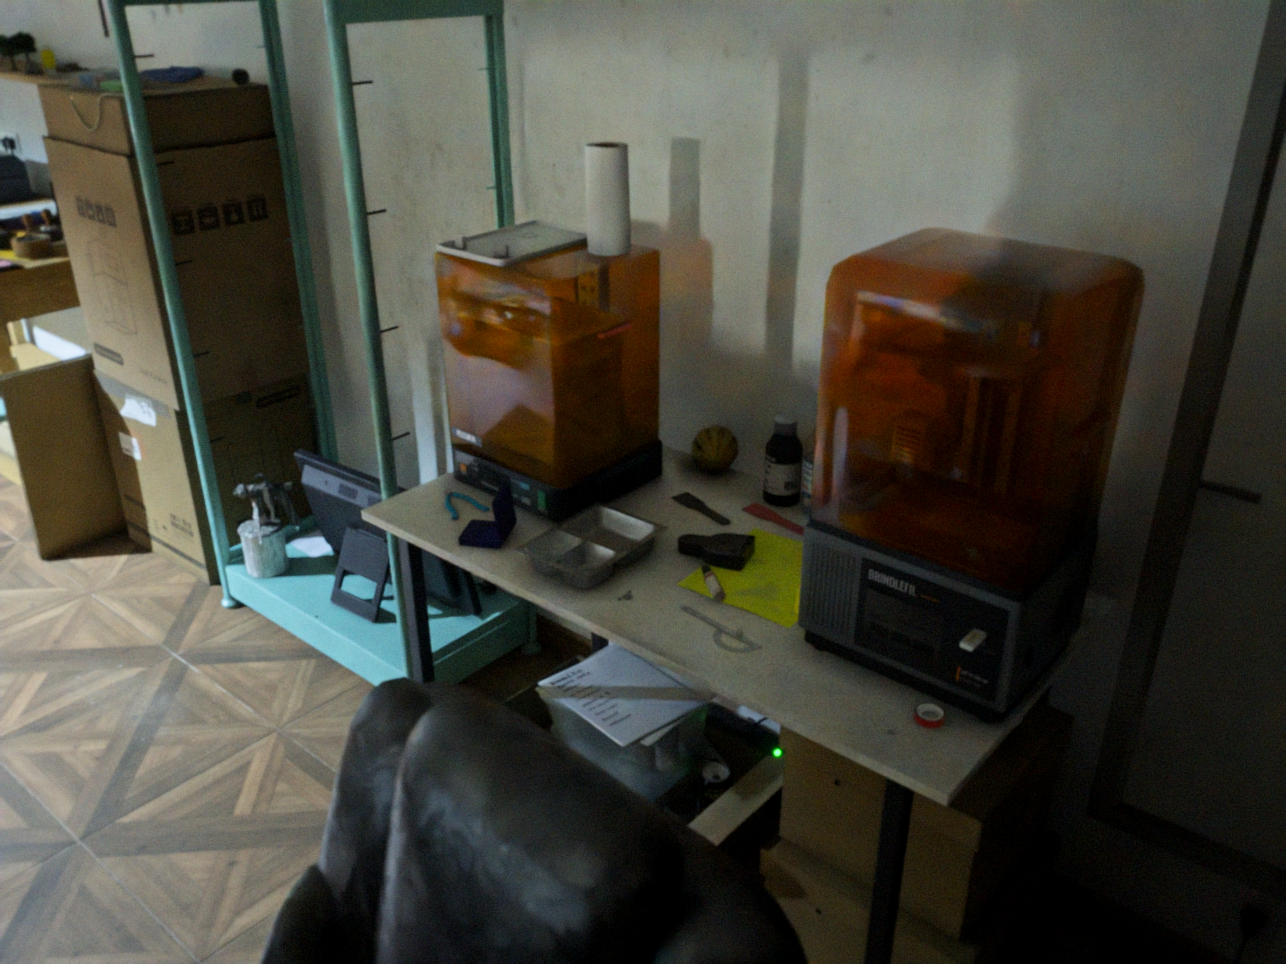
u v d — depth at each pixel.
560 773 0.837
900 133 1.840
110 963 2.042
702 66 2.047
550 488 2.023
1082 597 1.635
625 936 0.768
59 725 2.659
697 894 0.784
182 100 2.719
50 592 3.201
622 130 2.221
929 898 1.768
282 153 2.860
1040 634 1.516
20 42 3.572
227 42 3.005
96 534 3.461
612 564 1.875
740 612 1.788
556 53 2.264
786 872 1.919
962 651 1.498
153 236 2.669
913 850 1.755
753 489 2.188
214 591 3.207
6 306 3.200
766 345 2.170
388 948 0.921
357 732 1.001
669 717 2.111
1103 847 2.059
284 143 2.856
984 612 1.454
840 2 1.831
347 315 3.077
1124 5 1.559
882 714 1.553
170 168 2.732
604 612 1.788
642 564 1.925
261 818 2.379
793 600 1.818
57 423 3.231
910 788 1.443
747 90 2.002
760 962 0.737
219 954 2.060
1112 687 1.935
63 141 2.858
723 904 0.772
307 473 2.902
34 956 2.055
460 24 2.413
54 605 3.138
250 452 3.207
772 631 1.739
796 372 2.145
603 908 0.774
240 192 2.888
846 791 1.812
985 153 1.759
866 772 1.756
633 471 2.152
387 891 0.924
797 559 1.935
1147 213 1.633
